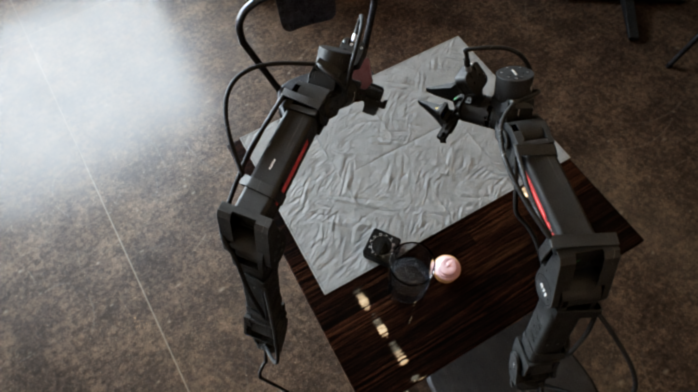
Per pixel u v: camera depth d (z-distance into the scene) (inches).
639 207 77.80
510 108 30.33
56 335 71.83
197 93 92.29
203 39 98.83
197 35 99.43
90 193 82.94
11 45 100.15
